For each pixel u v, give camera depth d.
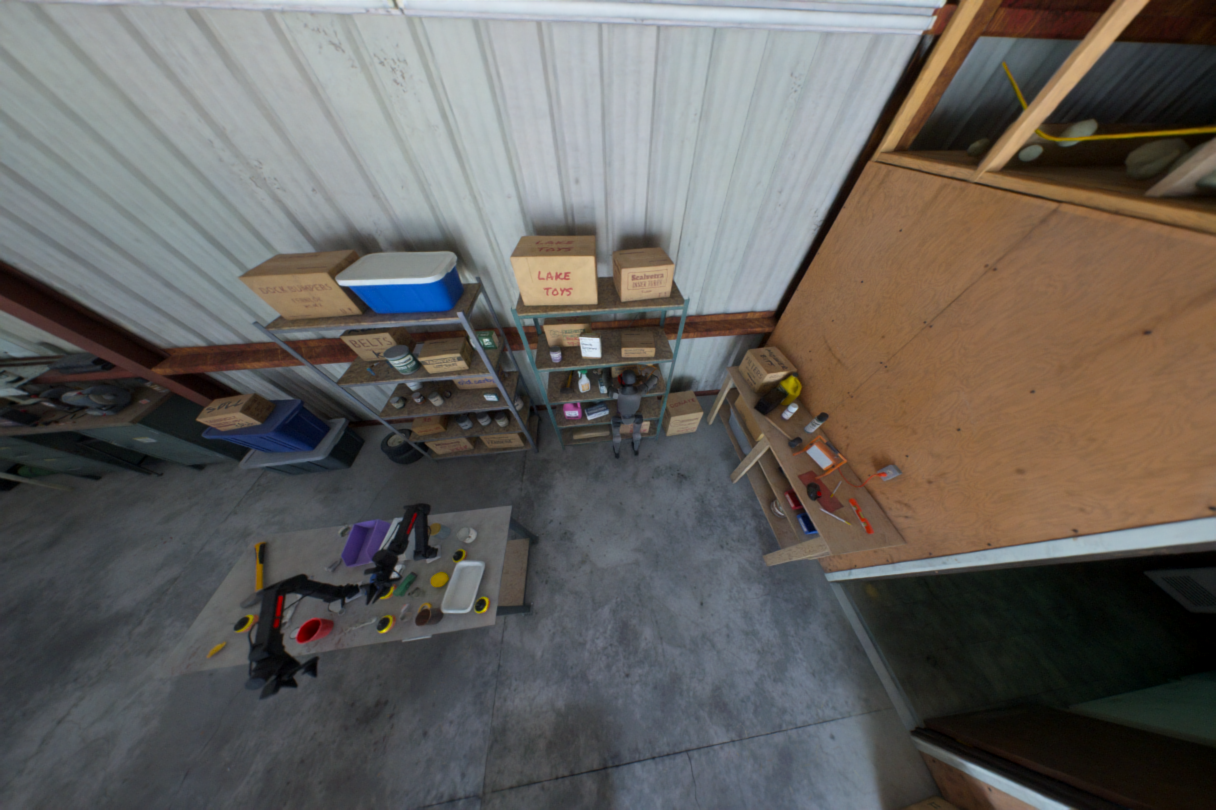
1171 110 1.776
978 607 2.141
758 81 1.462
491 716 1.744
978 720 1.661
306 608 1.443
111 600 2.121
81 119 1.284
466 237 1.849
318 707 1.763
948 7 1.209
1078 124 1.044
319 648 1.340
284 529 2.475
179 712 1.743
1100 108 1.722
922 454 1.494
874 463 1.767
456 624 1.405
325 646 1.345
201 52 1.171
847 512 1.725
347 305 1.549
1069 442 1.017
